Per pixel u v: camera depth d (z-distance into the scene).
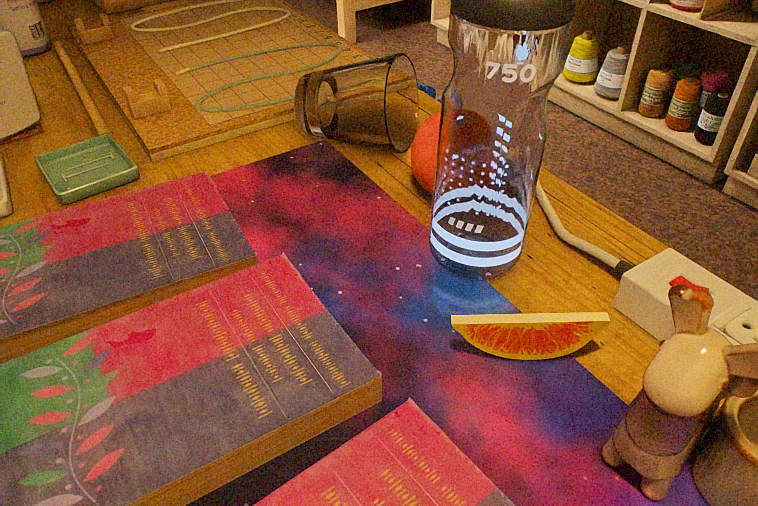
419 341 0.416
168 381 0.365
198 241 0.467
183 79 0.716
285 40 0.805
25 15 0.785
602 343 0.415
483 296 0.449
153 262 0.448
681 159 1.909
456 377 0.392
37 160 0.583
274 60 0.755
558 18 0.340
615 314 0.435
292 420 0.338
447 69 2.536
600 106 2.057
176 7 0.915
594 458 0.346
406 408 0.348
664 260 0.429
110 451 0.328
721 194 1.815
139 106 0.636
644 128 1.938
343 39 0.805
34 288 0.429
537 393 0.381
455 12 0.357
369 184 0.564
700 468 0.326
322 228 0.514
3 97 0.614
